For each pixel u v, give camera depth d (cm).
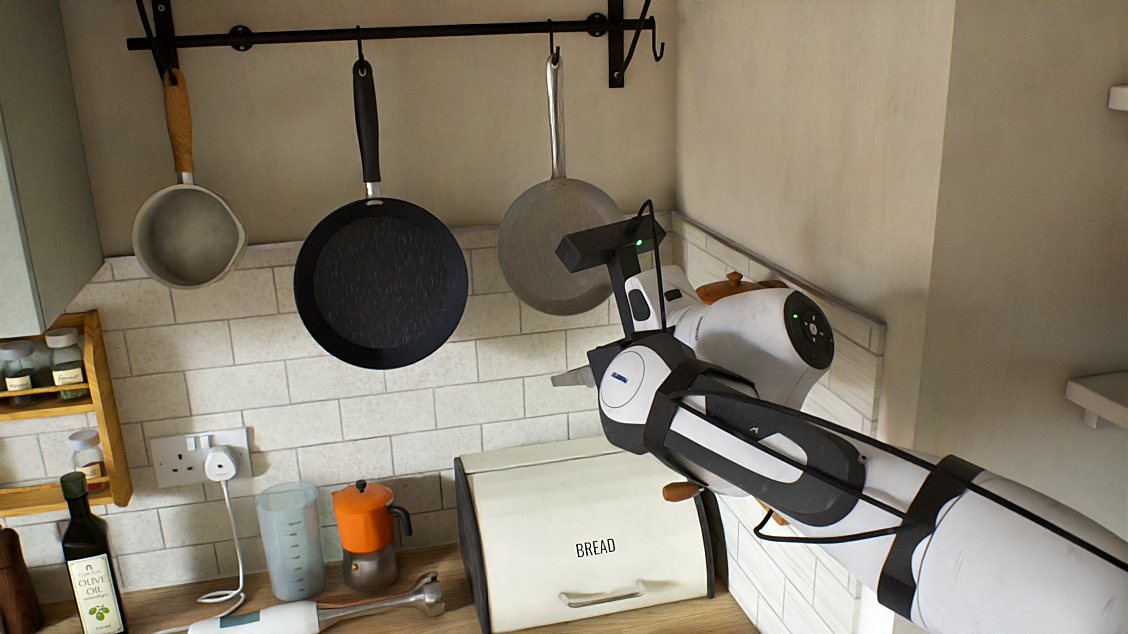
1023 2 81.1
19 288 100.0
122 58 125.2
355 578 145.4
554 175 135.6
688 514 141.9
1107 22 83.9
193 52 127.2
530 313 150.5
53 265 108.5
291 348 142.4
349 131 135.7
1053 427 97.0
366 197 129.6
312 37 124.1
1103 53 84.8
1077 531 50.6
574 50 140.3
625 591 138.1
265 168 134.3
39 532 141.2
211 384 141.0
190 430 142.3
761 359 77.1
